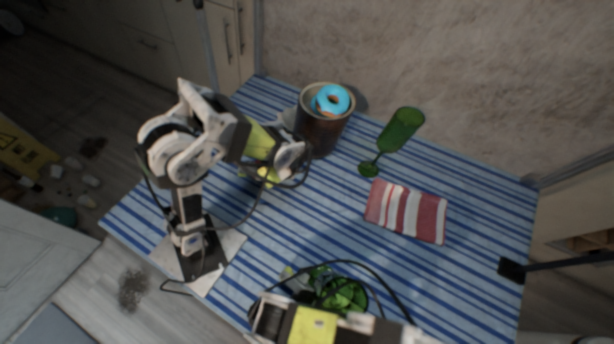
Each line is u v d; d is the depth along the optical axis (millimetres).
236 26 1113
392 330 153
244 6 1016
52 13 1931
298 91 823
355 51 636
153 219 607
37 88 1944
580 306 1161
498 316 497
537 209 1025
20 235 928
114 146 1654
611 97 449
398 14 526
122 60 1933
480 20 465
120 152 1630
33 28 2359
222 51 1279
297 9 634
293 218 604
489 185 643
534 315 1145
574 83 461
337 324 198
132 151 1632
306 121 566
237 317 501
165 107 1827
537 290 1197
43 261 1065
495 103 555
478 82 542
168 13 1273
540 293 1190
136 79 1984
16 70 2055
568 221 993
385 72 635
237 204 624
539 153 585
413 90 632
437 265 546
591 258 401
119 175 1542
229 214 611
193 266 528
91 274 1255
